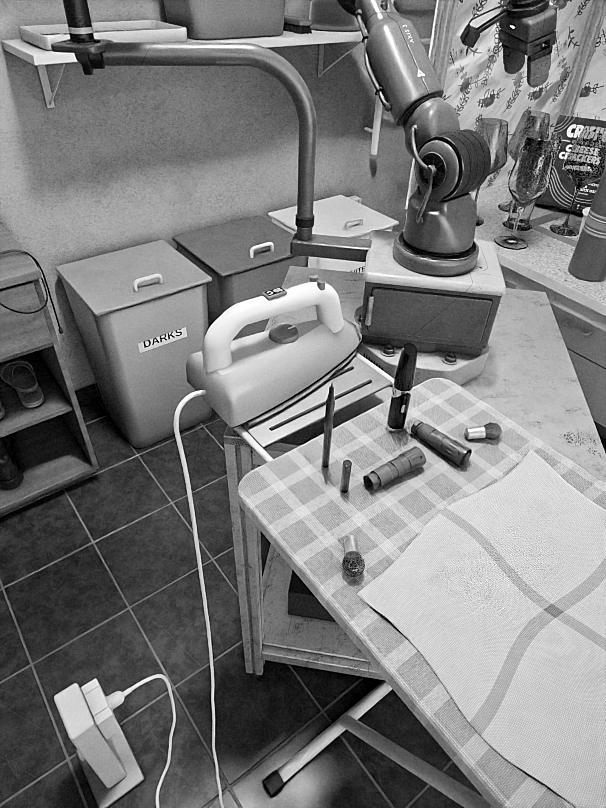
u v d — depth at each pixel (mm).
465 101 1306
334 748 1199
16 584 1474
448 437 667
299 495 618
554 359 950
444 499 620
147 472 1799
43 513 1658
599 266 1101
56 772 1145
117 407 1795
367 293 819
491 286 781
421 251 795
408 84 723
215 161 1843
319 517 595
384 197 2434
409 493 626
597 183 1346
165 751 1183
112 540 1593
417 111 728
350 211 2082
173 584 1492
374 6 743
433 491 629
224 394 665
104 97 1529
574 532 590
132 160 1672
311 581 542
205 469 1818
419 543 573
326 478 639
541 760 421
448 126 734
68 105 1485
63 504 1687
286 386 726
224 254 1764
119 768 1090
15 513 1654
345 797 1130
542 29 888
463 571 549
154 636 1379
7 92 1384
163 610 1433
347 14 1642
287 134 1956
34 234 1613
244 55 692
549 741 432
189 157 1779
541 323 1041
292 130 1960
